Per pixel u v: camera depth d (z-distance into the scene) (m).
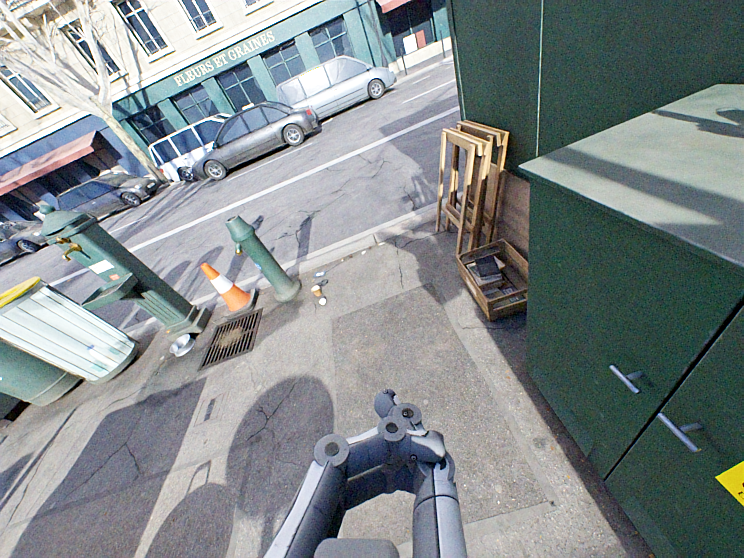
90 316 2.124
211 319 2.352
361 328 1.663
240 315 2.228
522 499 0.868
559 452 0.921
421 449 0.137
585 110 0.897
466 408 1.124
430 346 1.402
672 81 0.644
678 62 0.620
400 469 0.147
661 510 0.600
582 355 0.672
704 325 0.357
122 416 1.817
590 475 0.855
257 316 2.138
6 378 1.949
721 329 0.345
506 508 0.865
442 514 0.114
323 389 1.431
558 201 0.542
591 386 0.686
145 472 1.429
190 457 1.403
